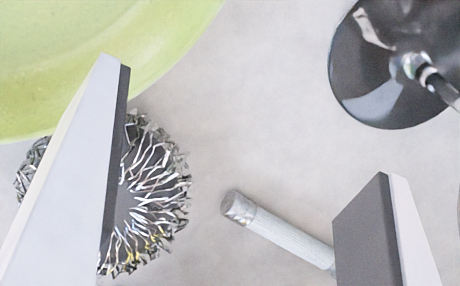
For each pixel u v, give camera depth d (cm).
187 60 44.6
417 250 16.3
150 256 44.3
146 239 43.7
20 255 12.4
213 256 48.9
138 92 41.4
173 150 43.4
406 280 15.7
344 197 49.3
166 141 44.7
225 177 47.3
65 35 42.3
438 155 49.7
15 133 41.0
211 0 41.0
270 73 45.8
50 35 42.1
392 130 48.5
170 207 43.8
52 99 41.9
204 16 41.1
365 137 48.3
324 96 46.9
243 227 48.6
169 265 48.5
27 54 42.2
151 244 43.8
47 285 12.4
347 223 17.5
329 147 48.0
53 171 13.6
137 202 43.2
